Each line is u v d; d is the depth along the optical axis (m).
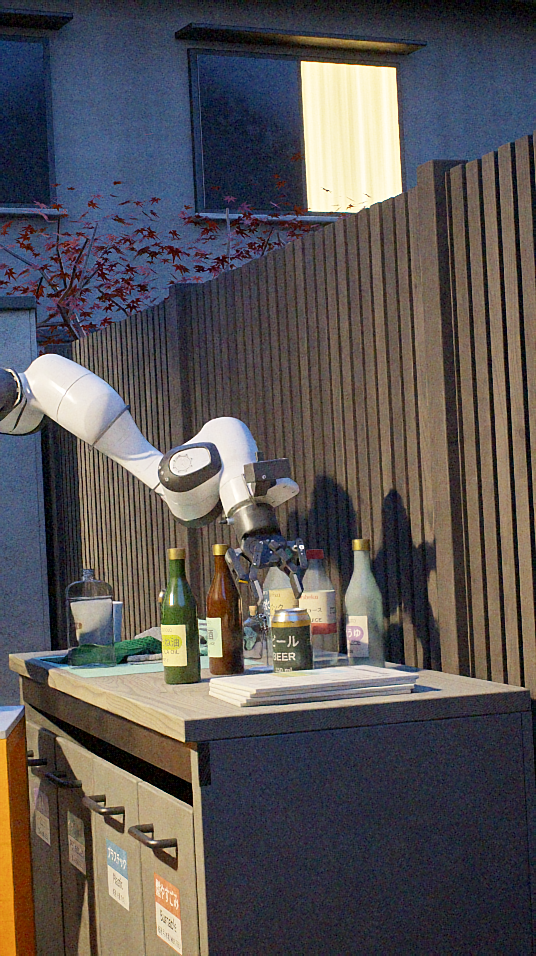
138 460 3.269
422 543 3.260
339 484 3.643
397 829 2.691
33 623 6.260
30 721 3.857
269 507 3.102
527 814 2.758
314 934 2.647
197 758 2.601
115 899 3.126
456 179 3.050
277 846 2.633
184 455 3.128
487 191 2.939
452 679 2.949
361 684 2.755
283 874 2.634
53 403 3.224
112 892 3.145
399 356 3.323
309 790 2.650
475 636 3.057
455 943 2.716
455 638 3.079
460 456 3.085
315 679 2.781
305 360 3.803
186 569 4.666
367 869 2.675
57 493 6.211
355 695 2.749
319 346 3.737
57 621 6.263
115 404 3.222
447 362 3.085
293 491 3.116
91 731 3.260
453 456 3.084
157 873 2.841
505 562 2.935
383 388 3.398
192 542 4.646
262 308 4.059
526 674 2.879
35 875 3.832
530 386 2.823
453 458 3.084
